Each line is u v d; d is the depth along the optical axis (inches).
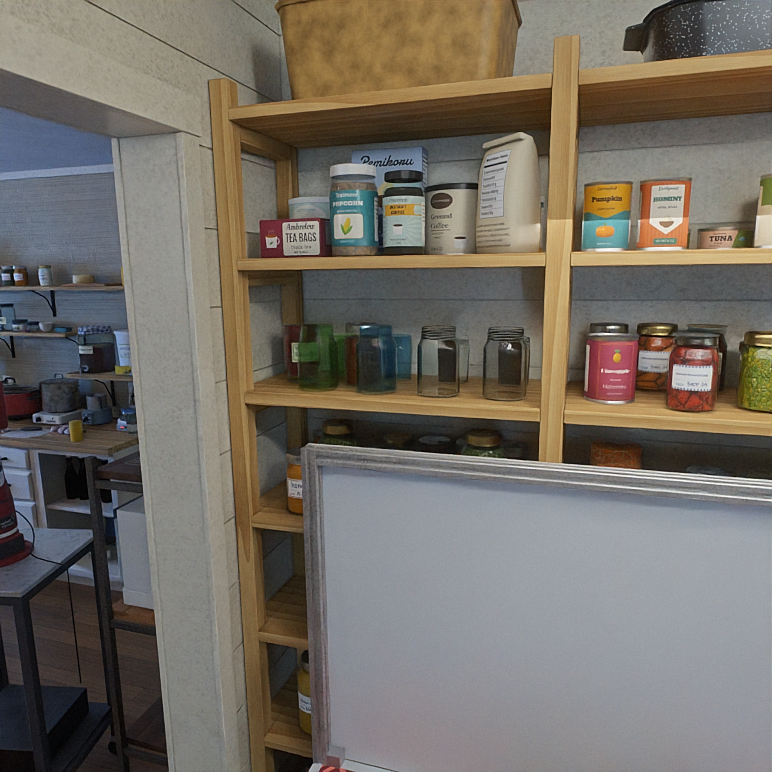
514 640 43.06
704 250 36.15
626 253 37.46
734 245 40.99
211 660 48.50
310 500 44.99
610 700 41.70
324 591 46.70
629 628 40.38
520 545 41.63
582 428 51.78
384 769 48.40
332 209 44.75
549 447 41.18
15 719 81.89
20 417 152.00
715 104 41.39
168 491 46.71
